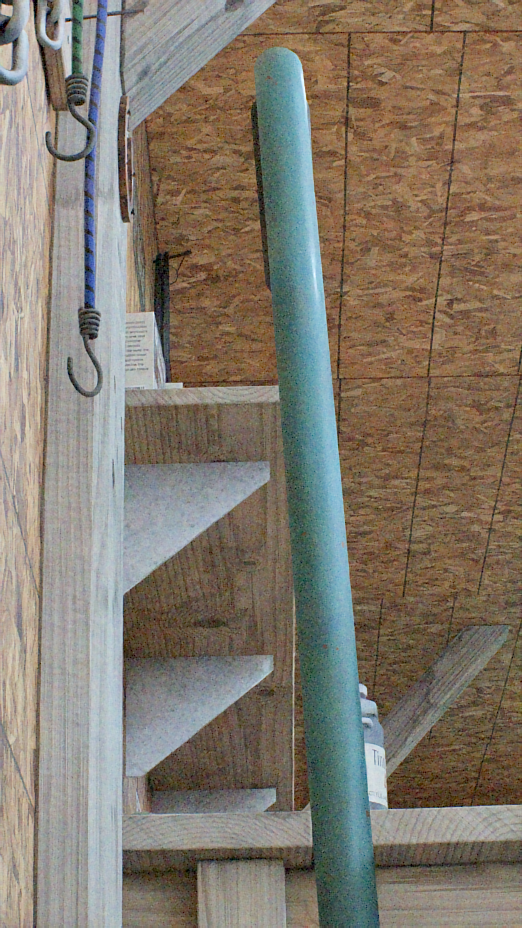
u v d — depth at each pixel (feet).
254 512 8.336
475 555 18.125
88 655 6.016
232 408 7.574
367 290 14.257
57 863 5.728
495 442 16.271
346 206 13.349
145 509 7.848
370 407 15.727
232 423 7.675
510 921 6.796
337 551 2.952
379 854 6.788
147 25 7.273
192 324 14.603
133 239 11.096
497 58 12.004
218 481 7.899
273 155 3.267
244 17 7.676
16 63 3.166
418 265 13.988
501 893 6.842
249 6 7.653
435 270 14.047
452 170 13.012
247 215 13.417
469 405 15.732
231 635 9.451
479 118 12.528
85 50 7.038
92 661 6.015
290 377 3.081
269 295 14.287
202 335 14.739
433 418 15.902
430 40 11.849
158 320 12.721
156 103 7.542
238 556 8.701
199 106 12.370
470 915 6.808
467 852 6.799
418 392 15.538
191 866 6.860
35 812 5.807
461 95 12.320
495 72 12.123
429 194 13.245
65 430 6.356
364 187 13.163
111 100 6.976
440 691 19.192
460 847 6.746
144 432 7.721
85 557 6.159
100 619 6.097
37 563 6.091
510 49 11.929
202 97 12.292
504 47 11.912
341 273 14.059
